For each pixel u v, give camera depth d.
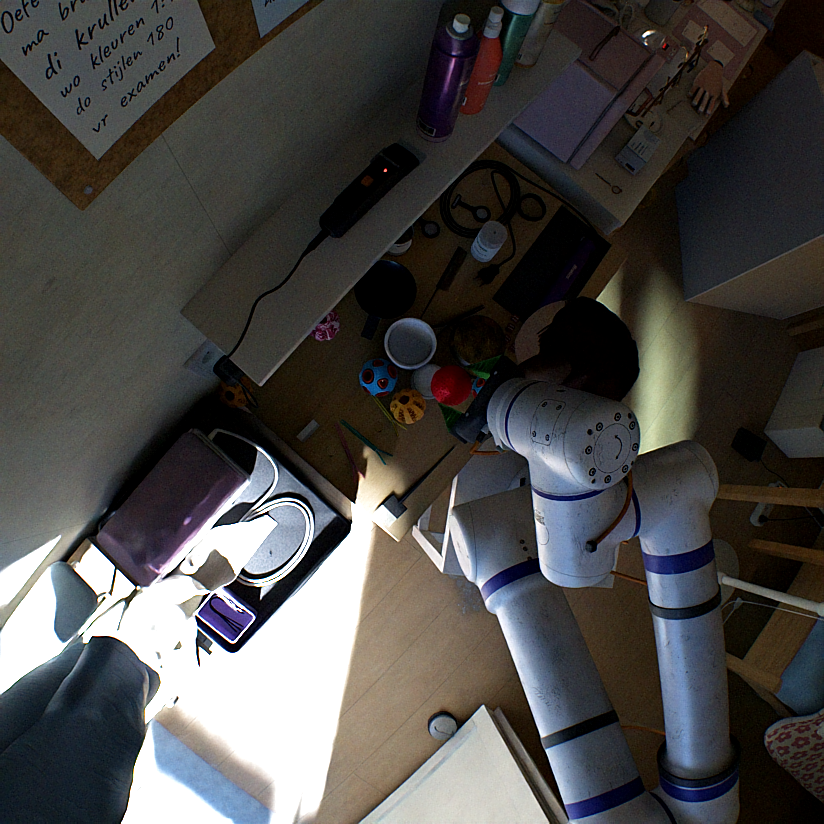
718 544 1.748
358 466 1.034
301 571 0.950
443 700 1.682
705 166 1.729
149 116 0.335
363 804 1.619
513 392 0.636
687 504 0.571
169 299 0.598
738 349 1.873
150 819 1.583
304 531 0.960
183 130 0.395
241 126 0.458
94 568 0.909
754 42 1.226
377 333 1.070
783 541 1.772
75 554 0.911
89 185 0.337
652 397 1.838
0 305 0.356
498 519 0.928
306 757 1.642
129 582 0.907
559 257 1.097
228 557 0.942
